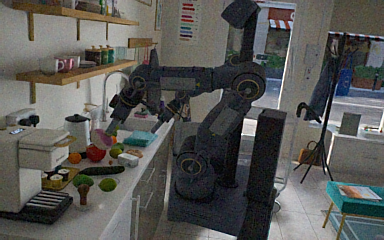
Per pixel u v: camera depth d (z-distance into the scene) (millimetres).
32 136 1008
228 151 1240
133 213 1574
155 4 3650
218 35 4161
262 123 1127
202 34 4179
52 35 1554
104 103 2200
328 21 4005
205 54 4241
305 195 3447
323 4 3961
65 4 1421
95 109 2194
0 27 1189
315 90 3690
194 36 4183
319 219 2993
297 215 3022
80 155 1515
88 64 1654
